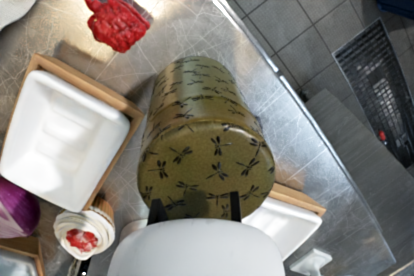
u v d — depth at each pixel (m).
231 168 0.151
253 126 0.154
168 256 0.097
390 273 0.509
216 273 0.090
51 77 0.185
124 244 0.112
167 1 0.207
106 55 0.225
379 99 1.325
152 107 0.189
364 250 0.423
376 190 0.671
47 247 0.348
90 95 0.206
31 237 0.328
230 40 0.229
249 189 0.160
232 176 0.154
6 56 0.212
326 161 0.308
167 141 0.139
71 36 0.213
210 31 0.224
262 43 1.124
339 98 1.289
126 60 0.230
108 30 0.187
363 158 0.762
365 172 0.729
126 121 0.207
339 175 0.321
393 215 0.595
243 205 0.167
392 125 1.413
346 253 0.419
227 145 0.143
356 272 0.463
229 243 0.101
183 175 0.151
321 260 0.401
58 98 0.217
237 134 0.140
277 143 0.288
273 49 1.141
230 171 0.152
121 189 0.302
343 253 0.417
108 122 0.226
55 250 0.352
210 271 0.091
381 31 1.120
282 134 0.283
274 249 0.109
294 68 1.193
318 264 0.398
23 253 0.299
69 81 0.197
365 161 0.751
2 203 0.232
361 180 0.723
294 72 1.203
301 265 0.404
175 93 0.175
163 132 0.141
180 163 0.147
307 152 0.298
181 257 0.095
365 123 1.380
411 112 1.395
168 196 0.158
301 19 1.079
